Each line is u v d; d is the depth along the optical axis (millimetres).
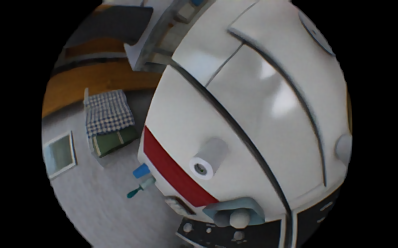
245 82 128
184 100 204
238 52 114
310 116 75
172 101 224
